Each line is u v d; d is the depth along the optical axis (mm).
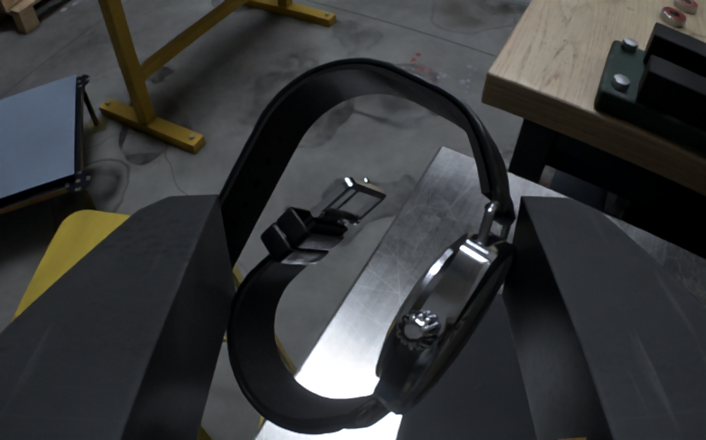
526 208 94
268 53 2109
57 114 1541
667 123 489
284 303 1422
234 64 2066
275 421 103
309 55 2096
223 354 1332
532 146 651
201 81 2003
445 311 82
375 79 105
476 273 82
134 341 69
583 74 566
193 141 1739
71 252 723
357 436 332
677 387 61
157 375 69
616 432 56
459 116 91
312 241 107
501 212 87
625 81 496
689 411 57
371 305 390
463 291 82
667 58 515
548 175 1705
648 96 481
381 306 390
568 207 95
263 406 105
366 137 1802
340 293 1441
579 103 533
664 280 78
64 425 58
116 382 64
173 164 1732
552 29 623
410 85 95
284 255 105
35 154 1433
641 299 74
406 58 2085
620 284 77
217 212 100
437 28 2230
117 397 62
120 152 1772
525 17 638
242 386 108
